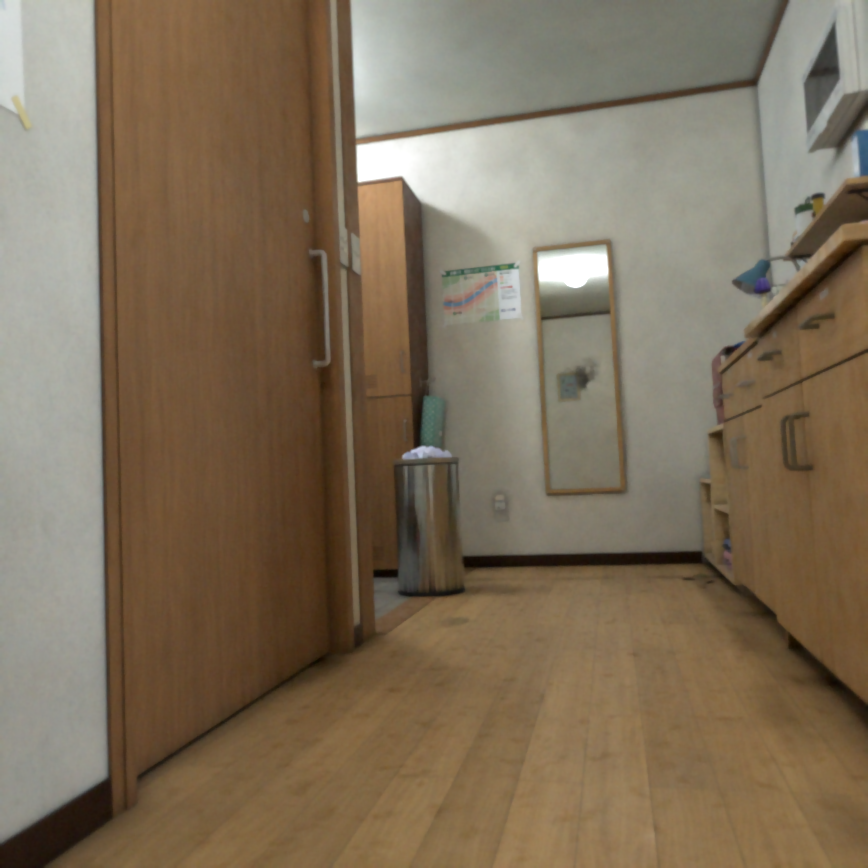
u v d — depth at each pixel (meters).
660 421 4.097
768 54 3.764
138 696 1.378
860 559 1.367
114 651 1.235
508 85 4.010
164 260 1.541
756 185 4.045
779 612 2.091
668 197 4.145
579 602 2.989
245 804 1.239
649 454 4.101
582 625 2.544
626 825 1.106
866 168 2.208
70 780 1.131
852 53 2.380
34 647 1.077
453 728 1.565
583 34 3.571
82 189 1.235
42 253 1.138
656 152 4.171
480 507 4.294
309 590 2.166
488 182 4.377
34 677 1.074
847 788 1.197
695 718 1.560
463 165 4.415
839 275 1.392
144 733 1.389
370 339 4.062
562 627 2.526
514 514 4.249
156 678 1.434
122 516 1.270
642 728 1.514
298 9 2.342
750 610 2.672
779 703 1.632
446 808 1.190
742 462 2.668
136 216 1.456
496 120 4.371
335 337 2.346
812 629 1.741
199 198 1.692
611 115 4.236
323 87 2.396
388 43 3.573
